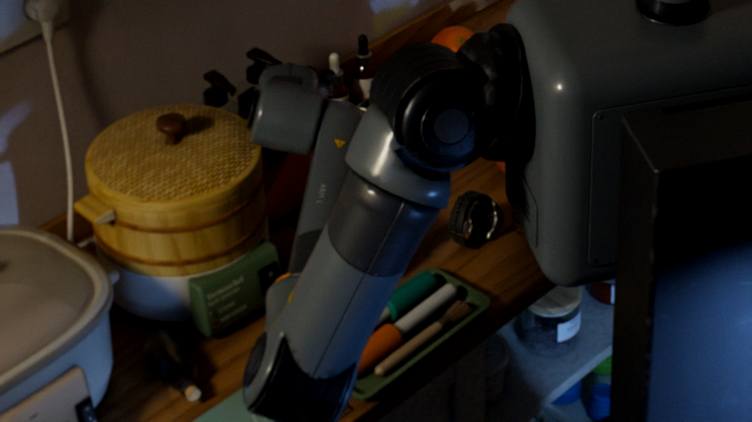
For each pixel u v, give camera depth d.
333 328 1.680
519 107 1.644
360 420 2.019
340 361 1.696
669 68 1.620
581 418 2.725
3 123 2.118
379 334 2.079
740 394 1.674
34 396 1.879
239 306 2.112
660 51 1.626
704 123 1.573
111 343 2.105
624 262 1.636
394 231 1.656
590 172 1.641
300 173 2.303
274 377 1.684
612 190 1.658
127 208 2.037
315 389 1.696
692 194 1.537
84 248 2.251
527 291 2.202
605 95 1.605
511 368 2.479
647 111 1.587
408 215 1.652
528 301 2.210
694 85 1.629
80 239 2.261
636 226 1.586
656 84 1.617
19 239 2.036
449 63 1.645
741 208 1.562
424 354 2.076
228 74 2.383
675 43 1.636
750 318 1.630
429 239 2.279
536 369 2.479
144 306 2.105
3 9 2.048
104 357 1.975
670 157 1.529
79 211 2.052
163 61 2.283
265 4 2.392
